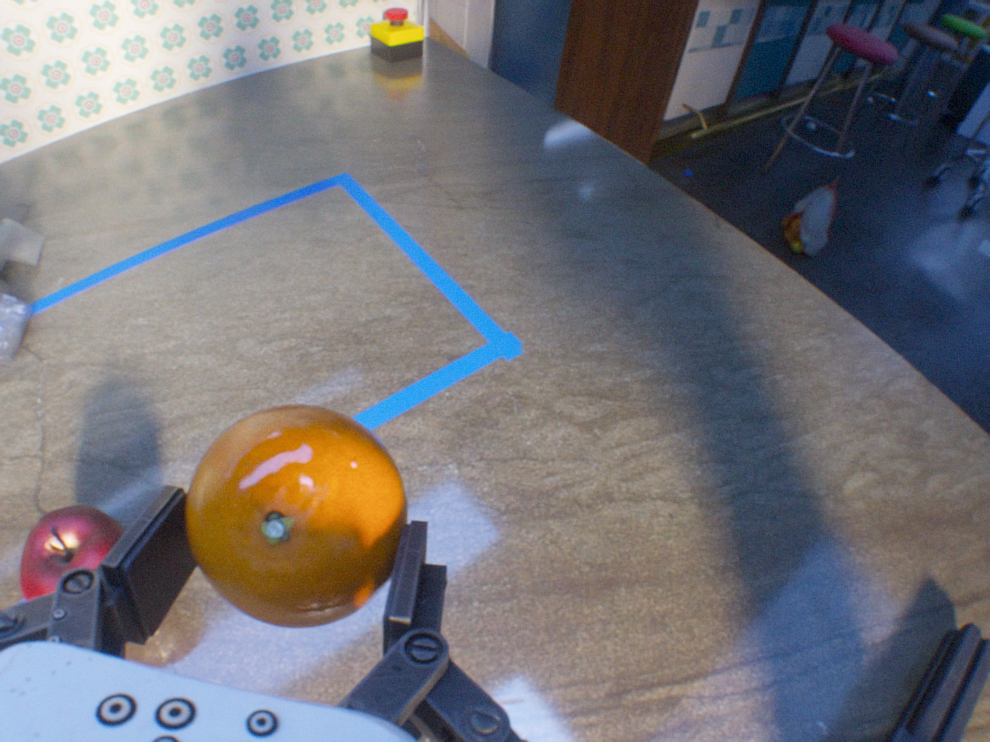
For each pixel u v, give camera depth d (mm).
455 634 340
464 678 119
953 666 306
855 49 1881
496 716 109
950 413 495
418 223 597
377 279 537
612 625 351
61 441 391
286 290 518
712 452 445
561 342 506
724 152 2600
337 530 140
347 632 334
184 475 389
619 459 434
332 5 824
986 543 401
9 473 366
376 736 92
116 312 482
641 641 345
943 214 2566
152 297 498
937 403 502
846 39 1892
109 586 126
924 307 2012
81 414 409
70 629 105
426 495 401
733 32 2155
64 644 96
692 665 336
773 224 2237
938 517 417
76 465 381
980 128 2438
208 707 90
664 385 485
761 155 2638
